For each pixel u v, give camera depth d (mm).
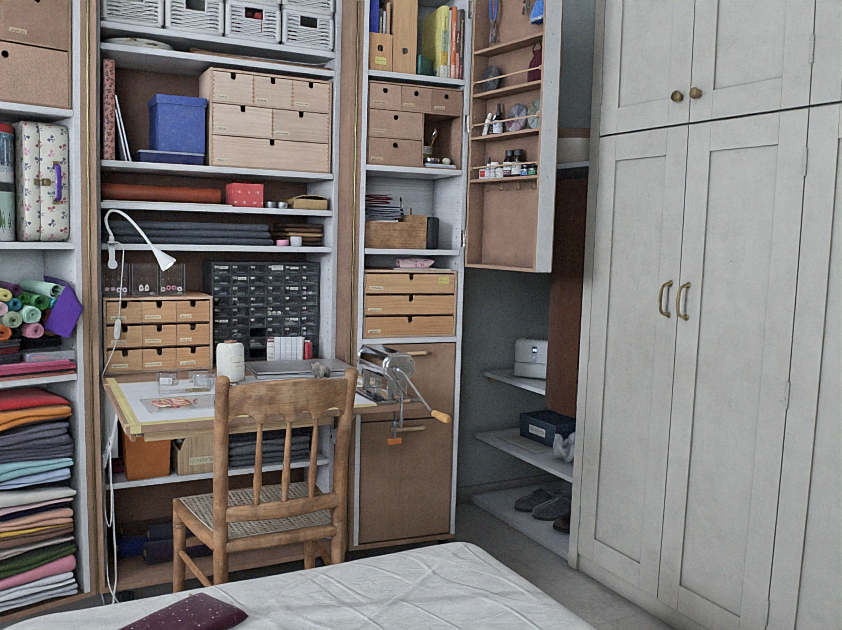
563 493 3388
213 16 2390
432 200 2973
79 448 2235
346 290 2593
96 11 2217
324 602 1490
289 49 2504
